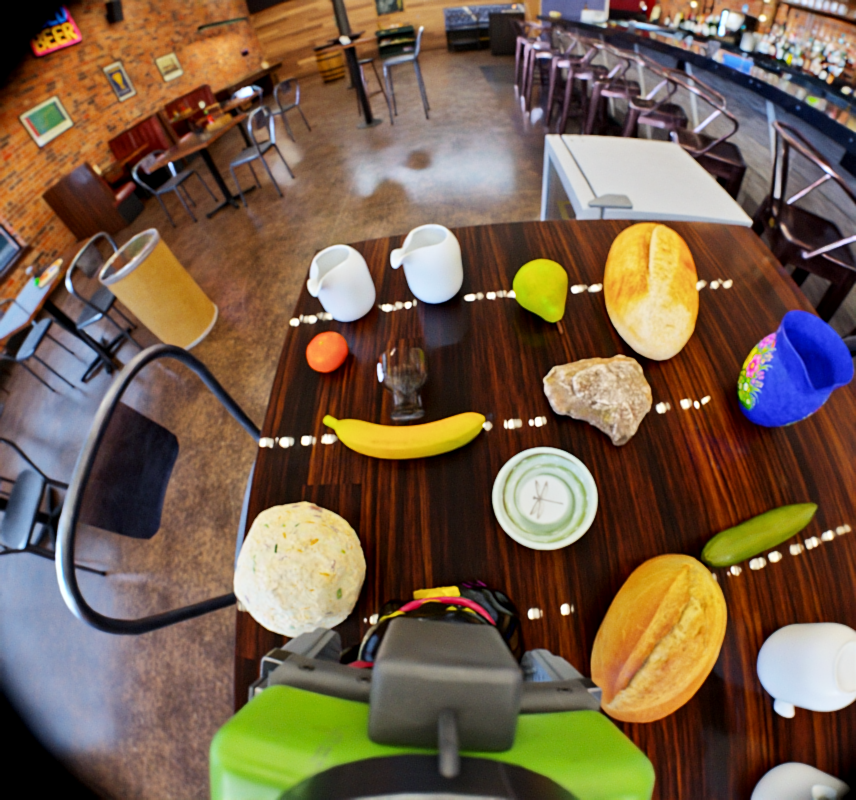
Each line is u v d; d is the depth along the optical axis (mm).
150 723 745
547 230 543
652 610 203
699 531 288
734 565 264
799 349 304
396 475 350
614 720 210
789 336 302
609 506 314
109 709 741
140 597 1039
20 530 757
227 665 918
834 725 150
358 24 7093
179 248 2538
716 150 1129
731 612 242
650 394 352
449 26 6475
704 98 888
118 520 357
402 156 2829
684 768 173
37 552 778
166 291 1493
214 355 1724
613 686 189
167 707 797
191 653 931
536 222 558
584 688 83
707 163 1126
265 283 2005
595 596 272
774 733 168
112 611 991
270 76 6778
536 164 2518
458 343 432
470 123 3210
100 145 3202
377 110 3947
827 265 760
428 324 453
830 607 217
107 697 770
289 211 2505
